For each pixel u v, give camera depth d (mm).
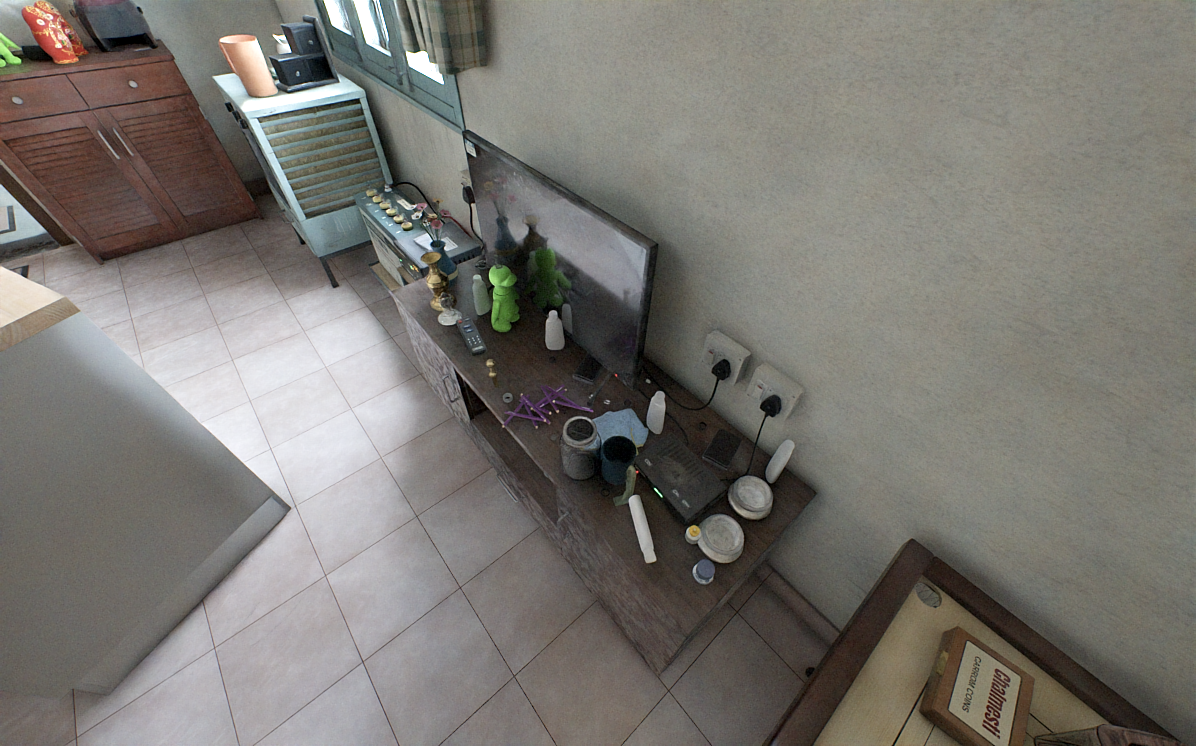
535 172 1062
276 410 1847
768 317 941
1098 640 736
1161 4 419
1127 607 680
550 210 1065
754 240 878
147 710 1182
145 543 1165
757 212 844
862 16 590
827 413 941
